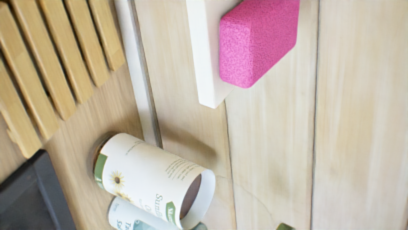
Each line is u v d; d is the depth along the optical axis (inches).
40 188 28.16
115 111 31.62
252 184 31.88
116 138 30.58
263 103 27.53
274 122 27.90
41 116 26.08
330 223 30.15
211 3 19.35
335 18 22.45
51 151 28.45
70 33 25.94
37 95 25.48
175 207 28.03
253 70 20.47
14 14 23.55
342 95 24.55
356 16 21.87
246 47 19.83
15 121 24.90
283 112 27.14
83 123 29.75
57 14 24.95
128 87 31.90
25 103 26.06
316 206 29.95
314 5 22.72
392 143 24.60
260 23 19.85
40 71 26.20
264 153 29.71
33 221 28.72
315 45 23.95
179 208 27.92
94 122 30.45
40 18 24.24
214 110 29.89
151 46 29.63
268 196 31.72
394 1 20.64
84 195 31.71
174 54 29.01
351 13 21.91
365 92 23.78
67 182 30.18
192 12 19.50
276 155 29.28
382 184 26.37
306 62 24.55
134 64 30.86
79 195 31.35
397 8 20.73
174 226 32.17
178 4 26.74
